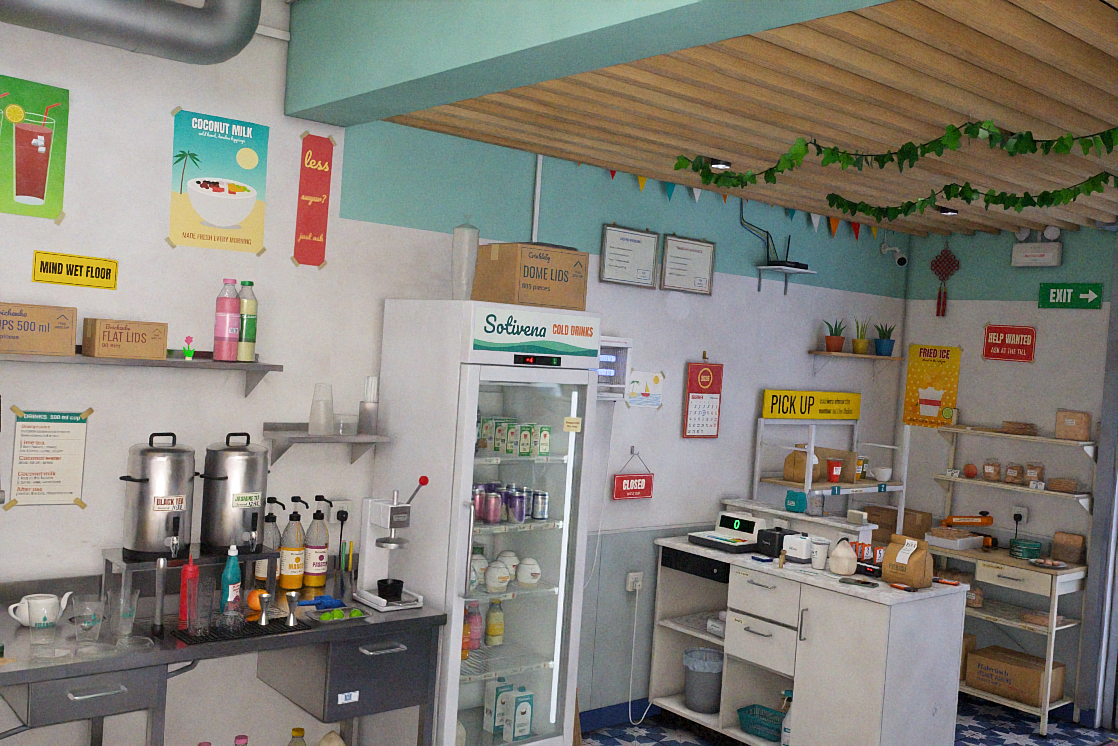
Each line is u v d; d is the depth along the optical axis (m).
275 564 3.676
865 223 6.012
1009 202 4.198
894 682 4.295
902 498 5.970
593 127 3.902
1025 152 3.183
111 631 3.212
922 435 6.400
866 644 4.302
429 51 3.122
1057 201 4.045
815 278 5.931
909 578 4.450
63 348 3.247
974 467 6.003
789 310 5.802
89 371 3.488
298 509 4.002
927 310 6.403
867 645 4.299
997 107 3.343
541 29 2.719
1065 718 5.688
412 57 3.193
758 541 5.005
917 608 4.370
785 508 5.337
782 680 5.163
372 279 4.139
